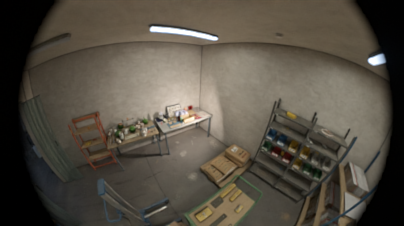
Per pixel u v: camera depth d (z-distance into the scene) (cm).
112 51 171.1
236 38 187.9
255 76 218.0
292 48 140.6
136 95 250.7
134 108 258.5
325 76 109.4
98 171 188.4
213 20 108.2
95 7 34.4
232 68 258.3
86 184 140.9
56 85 97.3
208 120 357.3
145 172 229.0
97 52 148.0
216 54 283.9
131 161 250.1
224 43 252.5
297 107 163.6
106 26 76.6
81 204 92.2
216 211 106.7
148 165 250.3
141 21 94.3
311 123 140.2
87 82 155.4
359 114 66.8
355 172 53.0
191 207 168.1
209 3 67.4
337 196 70.0
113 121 228.5
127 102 240.5
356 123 72.6
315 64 117.8
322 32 53.3
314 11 33.8
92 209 98.6
